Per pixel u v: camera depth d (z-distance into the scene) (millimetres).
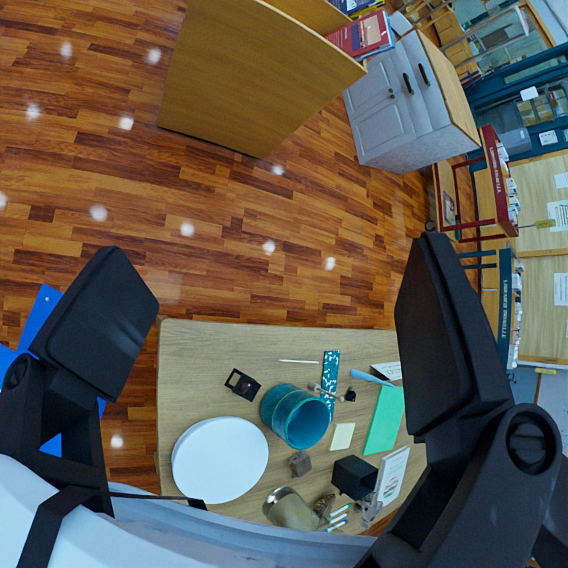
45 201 785
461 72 3254
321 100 837
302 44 590
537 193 2474
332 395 513
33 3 549
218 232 1224
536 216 2508
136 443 982
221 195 1228
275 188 1399
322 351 602
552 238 2327
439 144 1458
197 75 722
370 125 1617
